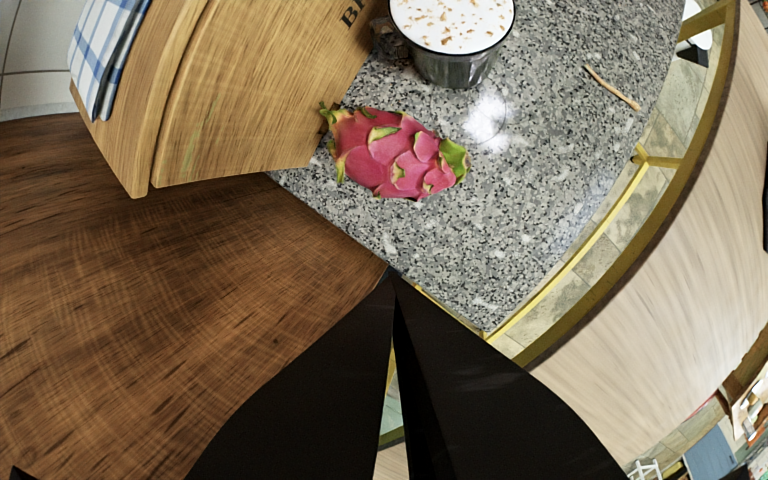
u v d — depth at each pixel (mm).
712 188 112
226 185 273
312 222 314
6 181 68
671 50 112
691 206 131
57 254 89
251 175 326
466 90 219
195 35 85
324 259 266
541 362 228
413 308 57
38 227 84
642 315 175
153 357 99
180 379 101
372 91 246
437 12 125
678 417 160
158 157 111
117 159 106
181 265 158
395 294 65
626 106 165
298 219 302
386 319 53
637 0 109
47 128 132
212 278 168
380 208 277
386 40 226
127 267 126
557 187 216
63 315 73
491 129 223
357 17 171
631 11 120
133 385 80
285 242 253
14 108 84
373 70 239
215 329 138
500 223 244
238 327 150
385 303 60
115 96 97
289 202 324
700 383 139
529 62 191
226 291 167
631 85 155
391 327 50
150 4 73
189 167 134
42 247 81
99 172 160
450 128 234
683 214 137
